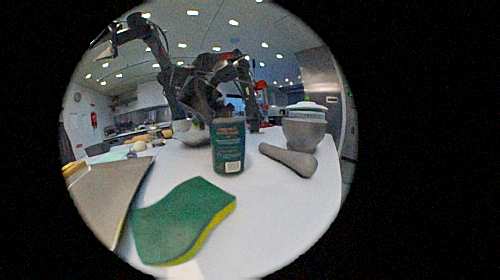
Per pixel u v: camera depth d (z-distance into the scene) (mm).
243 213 69
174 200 73
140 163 199
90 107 650
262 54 955
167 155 265
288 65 1009
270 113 3512
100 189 69
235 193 103
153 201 90
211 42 804
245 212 70
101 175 113
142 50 615
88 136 648
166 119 2175
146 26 88
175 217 52
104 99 1081
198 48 926
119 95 1511
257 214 63
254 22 327
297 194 62
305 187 64
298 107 251
